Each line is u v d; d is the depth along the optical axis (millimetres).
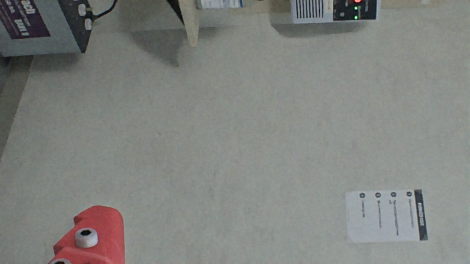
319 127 2201
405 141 2115
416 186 2004
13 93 2503
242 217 2029
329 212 1995
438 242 1875
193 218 2051
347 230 1947
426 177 2019
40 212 2146
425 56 2329
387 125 2165
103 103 2411
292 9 2284
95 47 2607
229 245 1974
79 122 2370
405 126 2151
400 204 1974
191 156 2202
